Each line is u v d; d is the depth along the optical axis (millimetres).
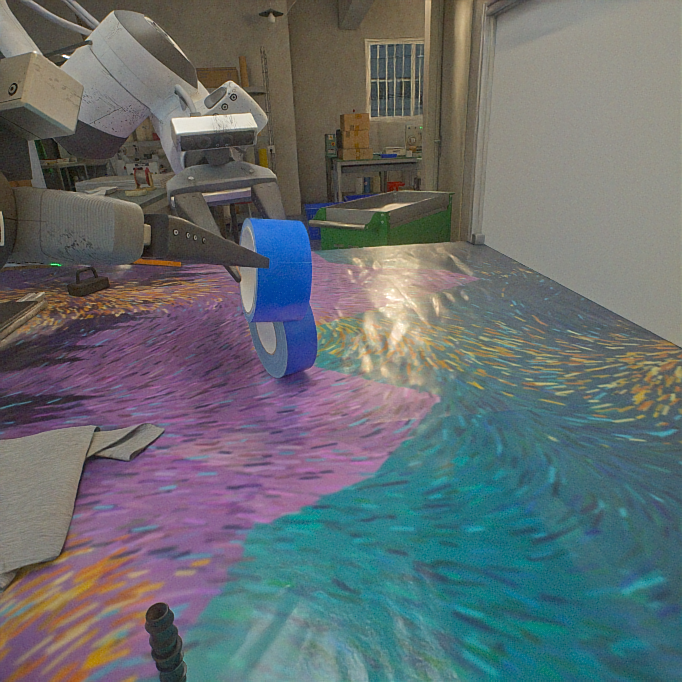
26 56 205
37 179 6628
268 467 481
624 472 453
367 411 571
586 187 885
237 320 875
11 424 576
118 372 695
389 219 2070
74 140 570
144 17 558
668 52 676
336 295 987
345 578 357
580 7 860
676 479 441
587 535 385
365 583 353
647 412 545
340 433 531
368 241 2142
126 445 520
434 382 630
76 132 566
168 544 394
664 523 394
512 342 737
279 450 507
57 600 350
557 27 935
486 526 398
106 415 586
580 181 901
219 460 495
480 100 1248
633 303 786
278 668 299
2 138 224
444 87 3980
